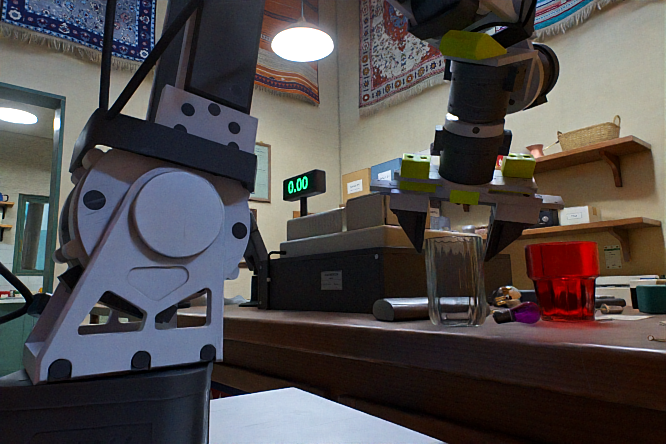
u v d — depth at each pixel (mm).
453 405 488
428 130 3356
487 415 457
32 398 181
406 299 628
